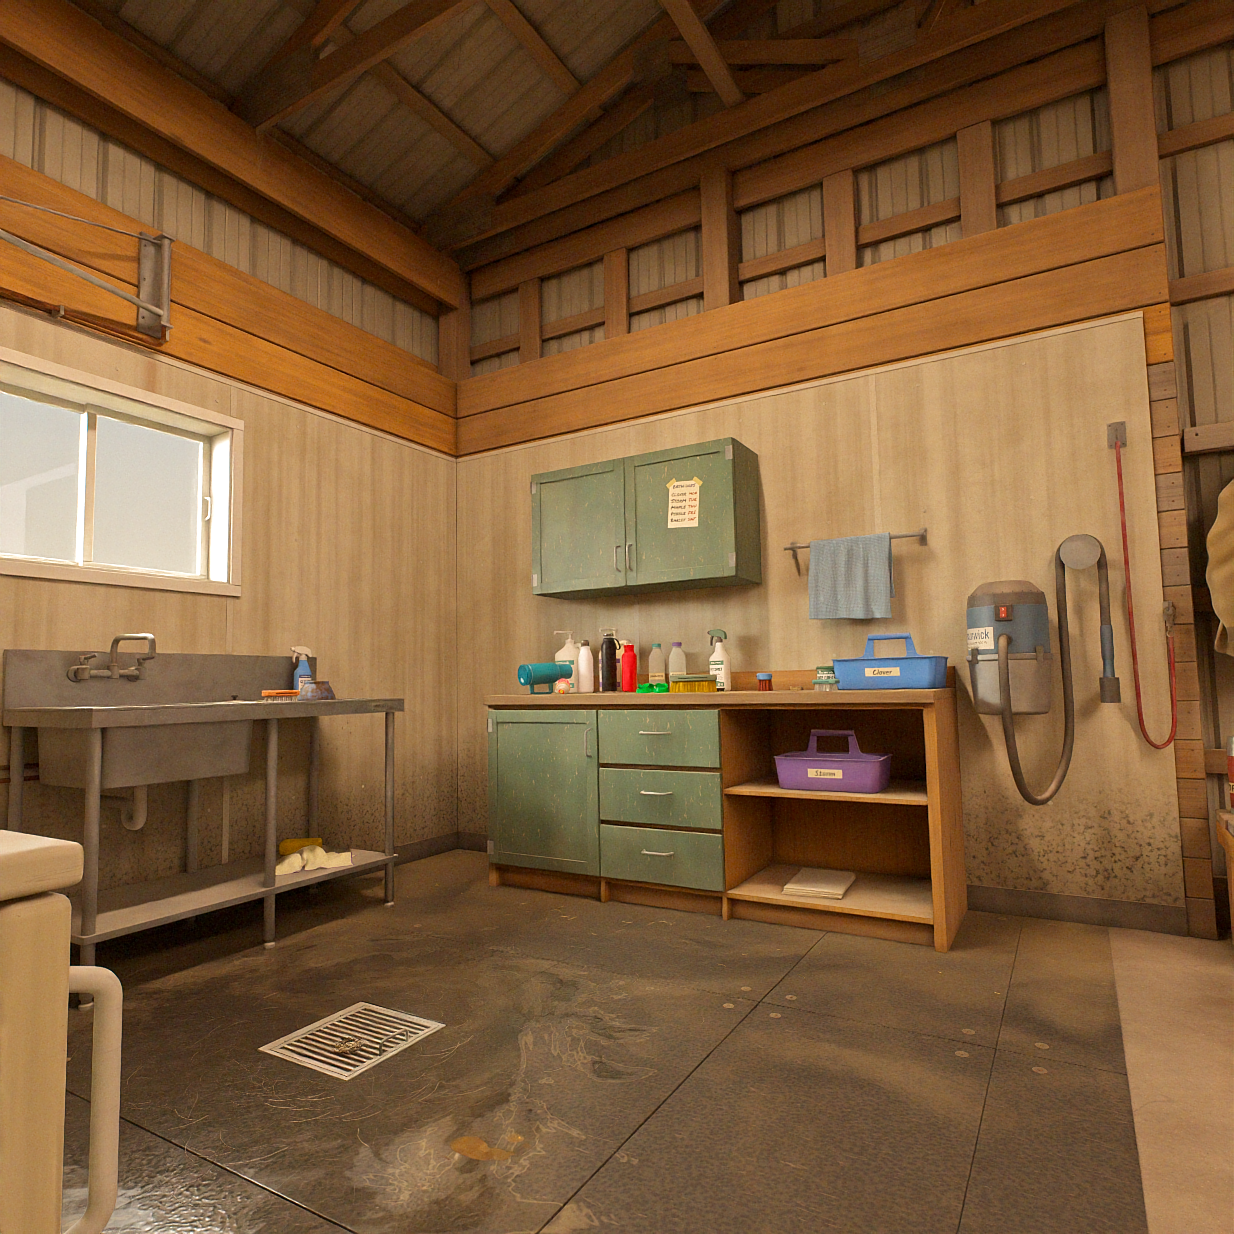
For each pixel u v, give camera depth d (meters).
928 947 2.676
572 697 3.402
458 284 4.775
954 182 3.508
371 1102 1.742
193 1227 1.346
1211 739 2.942
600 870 3.303
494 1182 1.452
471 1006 2.255
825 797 2.854
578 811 3.368
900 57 3.318
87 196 3.117
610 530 3.695
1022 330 3.138
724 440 3.413
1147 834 2.826
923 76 3.478
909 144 3.545
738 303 3.782
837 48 3.463
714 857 3.034
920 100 3.512
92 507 3.021
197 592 3.217
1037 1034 2.010
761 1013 2.170
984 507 3.163
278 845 3.488
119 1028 0.580
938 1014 2.141
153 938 2.938
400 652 4.184
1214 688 2.936
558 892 3.481
